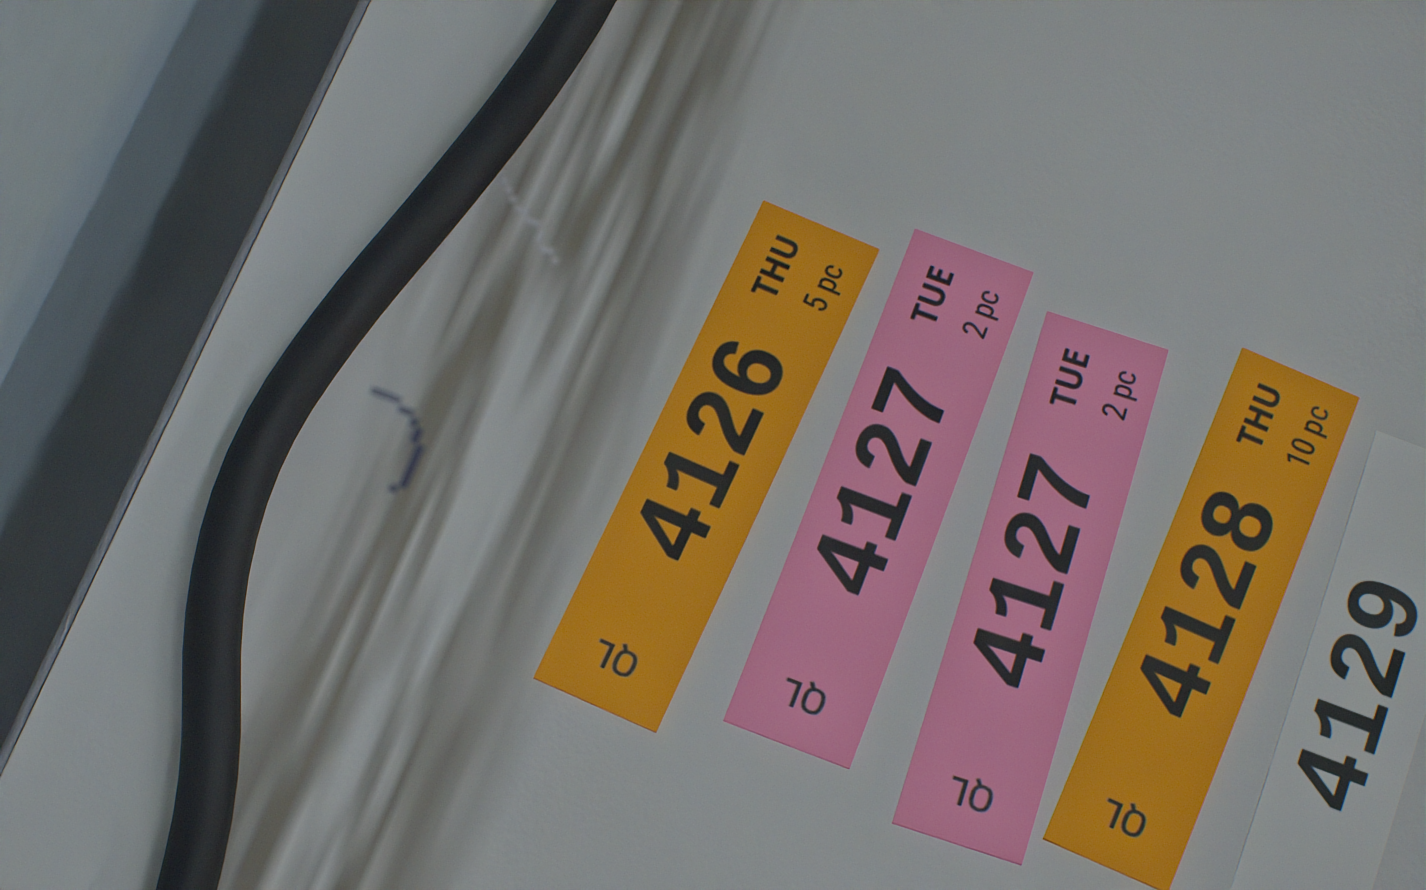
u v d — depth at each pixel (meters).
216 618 0.371
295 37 0.493
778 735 0.374
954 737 0.374
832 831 0.370
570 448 0.387
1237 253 0.400
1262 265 0.399
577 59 0.402
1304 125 0.407
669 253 0.397
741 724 0.374
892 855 0.369
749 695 0.375
